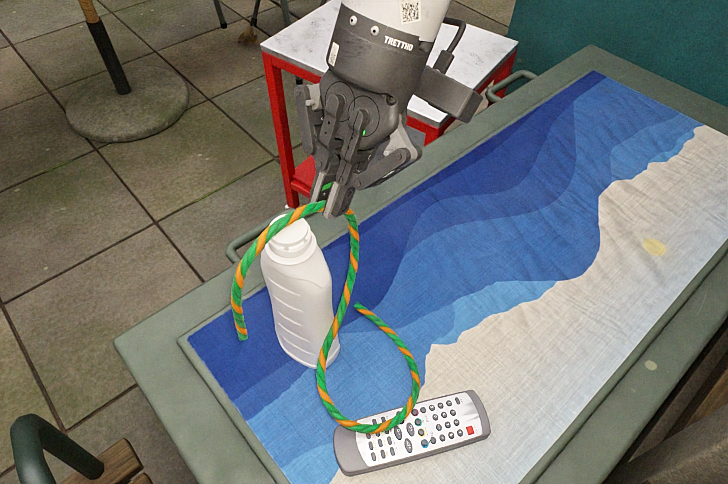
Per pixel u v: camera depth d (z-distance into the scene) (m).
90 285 1.359
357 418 0.546
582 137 0.855
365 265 0.677
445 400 0.539
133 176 1.628
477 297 0.647
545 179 0.788
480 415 0.528
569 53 1.182
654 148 0.840
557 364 0.590
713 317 0.649
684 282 0.667
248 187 1.604
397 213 0.738
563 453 0.538
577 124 0.878
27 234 1.468
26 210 1.527
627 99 0.927
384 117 0.372
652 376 0.596
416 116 0.903
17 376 1.193
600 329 0.620
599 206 0.753
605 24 1.082
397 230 0.717
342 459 0.498
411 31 0.334
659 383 0.590
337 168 0.436
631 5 1.022
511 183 0.781
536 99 0.944
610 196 0.767
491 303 0.642
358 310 0.626
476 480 0.508
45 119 1.806
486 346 0.603
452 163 0.808
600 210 0.748
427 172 0.813
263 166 1.668
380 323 0.610
